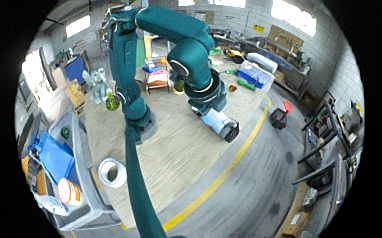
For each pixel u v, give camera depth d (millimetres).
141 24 135
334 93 916
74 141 346
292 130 1509
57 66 1920
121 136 444
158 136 463
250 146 1314
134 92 320
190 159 405
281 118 1432
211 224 710
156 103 594
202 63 135
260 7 1782
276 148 1280
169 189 325
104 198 652
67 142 372
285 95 2308
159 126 497
